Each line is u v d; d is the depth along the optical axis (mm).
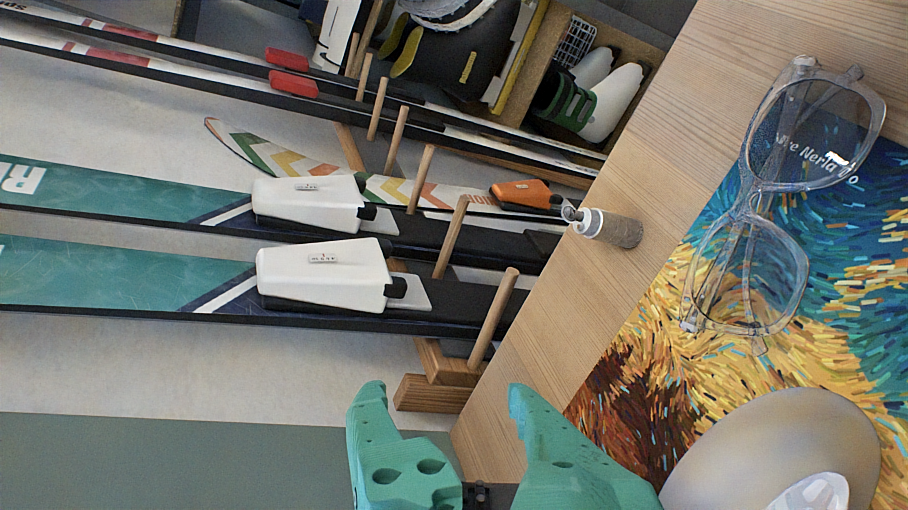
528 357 441
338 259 513
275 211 587
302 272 489
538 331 436
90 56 806
